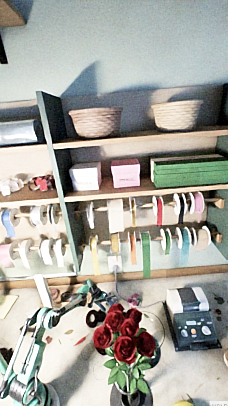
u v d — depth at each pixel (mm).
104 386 733
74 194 723
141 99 776
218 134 622
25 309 1067
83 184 748
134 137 619
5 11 583
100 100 773
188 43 714
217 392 691
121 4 663
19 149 625
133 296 1052
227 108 748
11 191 816
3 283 1184
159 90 764
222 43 717
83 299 800
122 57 726
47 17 672
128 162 760
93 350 851
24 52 712
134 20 682
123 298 1078
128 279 1196
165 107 631
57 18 674
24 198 726
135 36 701
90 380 754
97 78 753
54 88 763
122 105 783
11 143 652
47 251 866
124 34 698
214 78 763
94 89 768
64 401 702
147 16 678
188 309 902
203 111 800
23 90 763
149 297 1078
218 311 969
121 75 751
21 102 768
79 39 700
